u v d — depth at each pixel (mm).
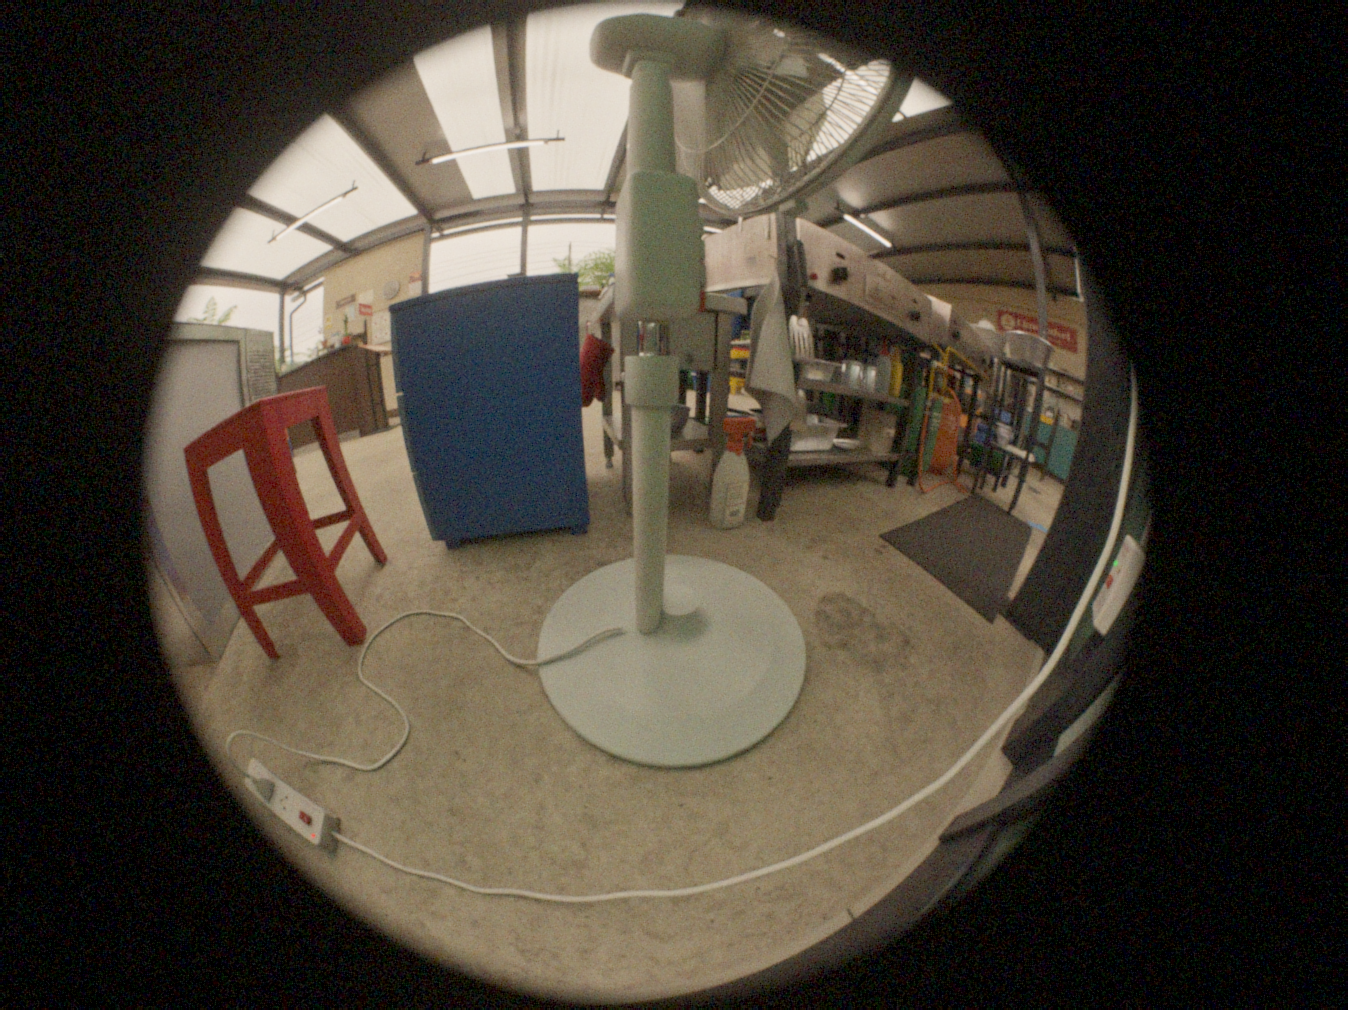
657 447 288
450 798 189
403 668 342
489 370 506
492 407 540
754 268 666
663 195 162
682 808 217
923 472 1125
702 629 407
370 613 427
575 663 374
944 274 2666
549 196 2622
